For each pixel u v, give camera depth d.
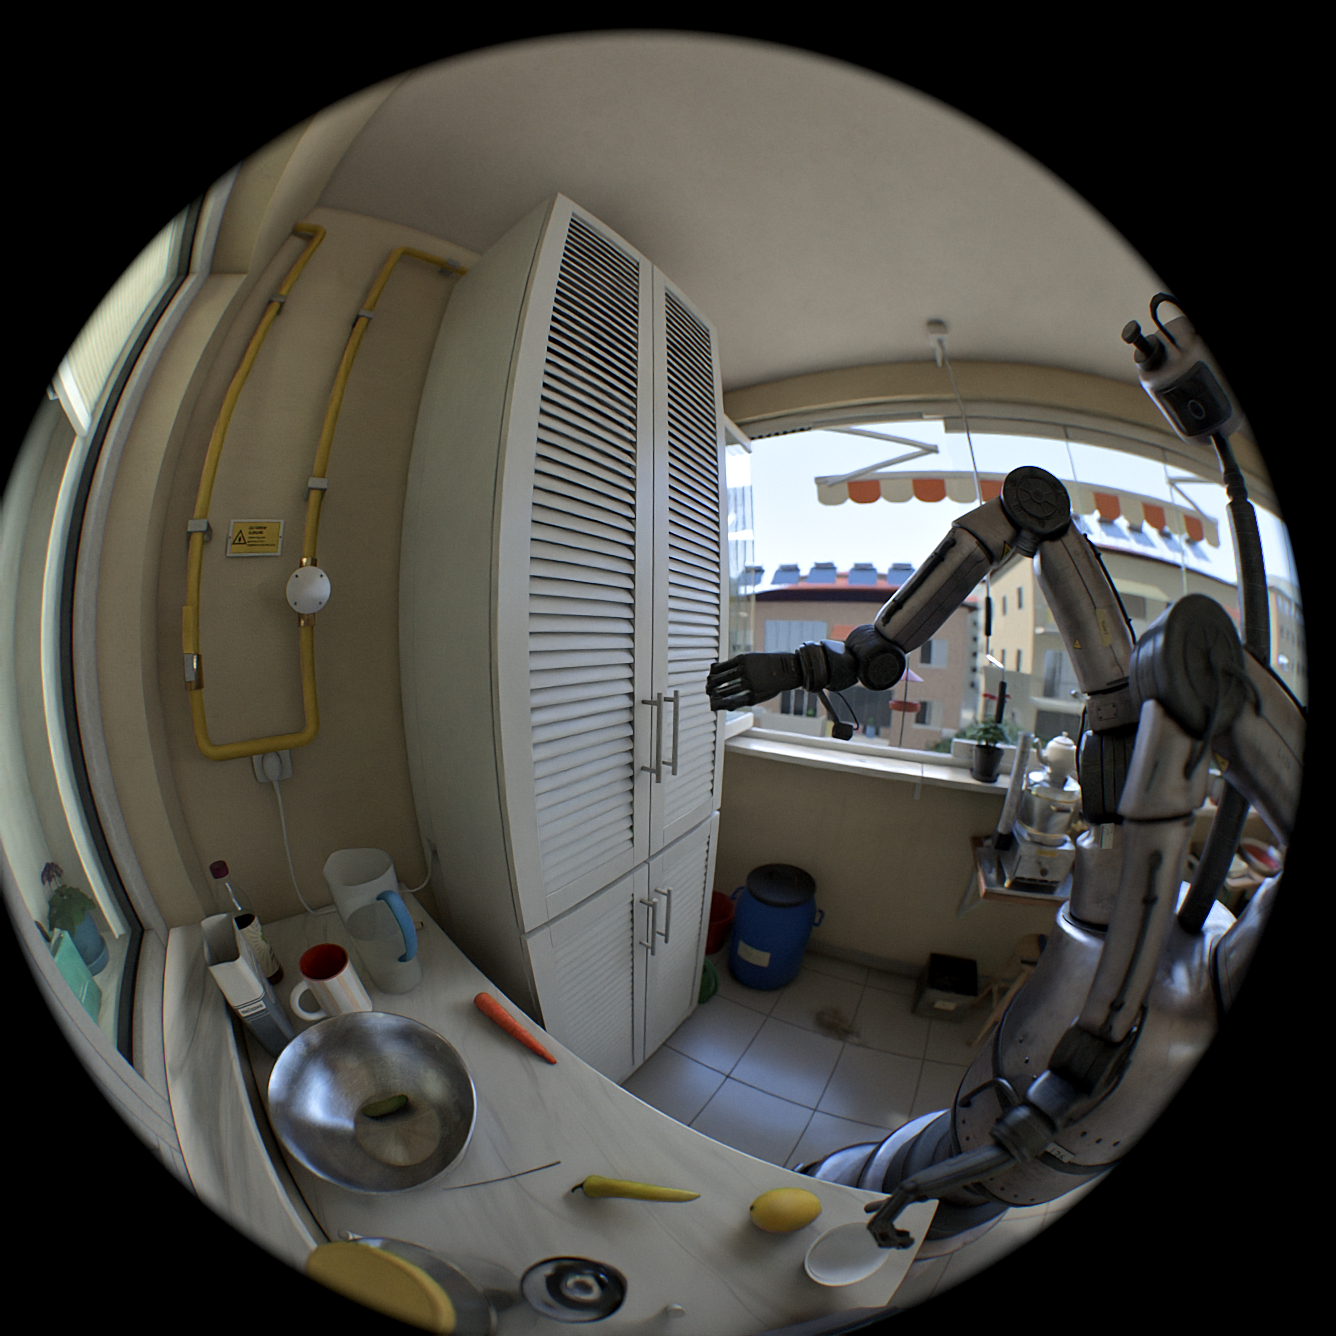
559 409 0.499
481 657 0.498
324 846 0.606
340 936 0.520
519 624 0.495
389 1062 0.288
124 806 0.211
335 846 0.626
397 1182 0.123
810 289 0.723
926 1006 0.940
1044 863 0.649
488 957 0.663
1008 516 0.287
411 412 0.635
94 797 0.144
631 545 0.668
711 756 0.979
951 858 1.117
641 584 0.685
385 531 0.663
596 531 0.588
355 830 0.665
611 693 0.656
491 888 0.579
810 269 0.632
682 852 0.907
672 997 0.999
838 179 0.253
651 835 0.790
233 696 0.455
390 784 0.732
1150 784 0.095
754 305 0.859
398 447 0.638
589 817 0.641
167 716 0.341
